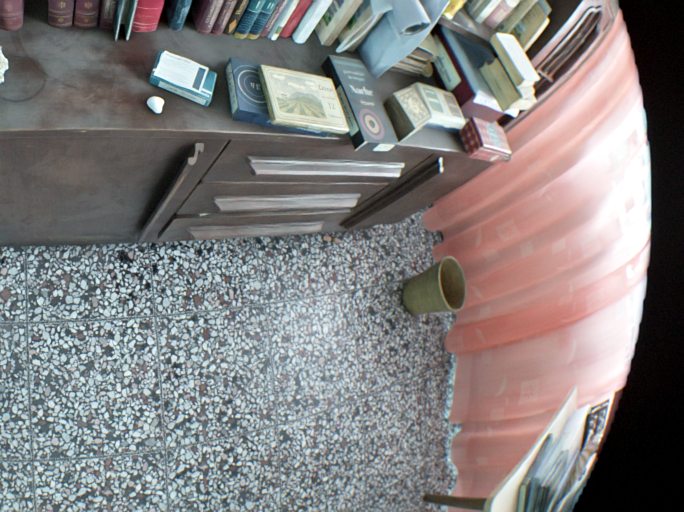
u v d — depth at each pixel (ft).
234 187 2.688
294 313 4.022
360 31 2.151
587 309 1.517
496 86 1.892
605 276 1.314
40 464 3.270
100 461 3.327
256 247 4.277
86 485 3.226
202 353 3.795
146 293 3.983
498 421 2.745
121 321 3.856
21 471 3.226
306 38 2.242
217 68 2.097
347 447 3.451
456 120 2.103
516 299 2.936
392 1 1.579
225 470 3.348
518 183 2.953
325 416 3.591
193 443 3.445
